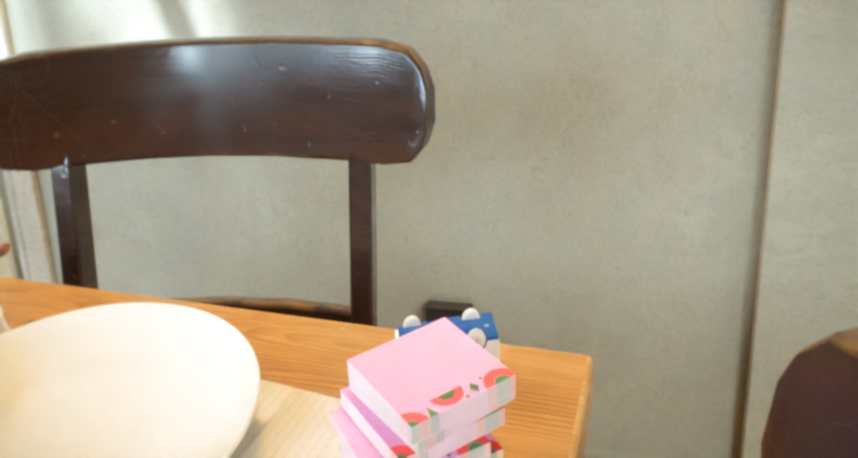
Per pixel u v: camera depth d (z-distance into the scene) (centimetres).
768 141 131.7
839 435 36.4
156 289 169.9
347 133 90.0
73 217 94.8
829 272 132.7
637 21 130.9
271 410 60.0
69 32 156.2
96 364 64.3
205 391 60.2
